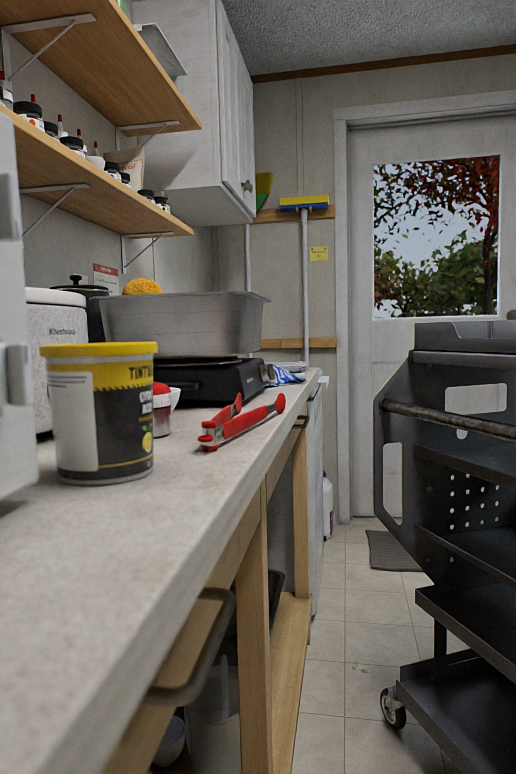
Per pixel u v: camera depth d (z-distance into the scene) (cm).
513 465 110.5
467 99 239.9
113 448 41.1
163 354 81.3
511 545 120.1
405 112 245.6
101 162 109.3
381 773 119.1
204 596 41.7
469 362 100.5
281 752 106.1
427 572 126.4
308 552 166.9
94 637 20.5
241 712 81.0
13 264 34.9
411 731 131.3
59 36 104.0
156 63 122.7
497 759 107.3
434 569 127.0
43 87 120.1
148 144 173.1
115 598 23.5
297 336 266.4
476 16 216.8
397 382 119.1
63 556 28.2
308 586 166.3
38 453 53.5
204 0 165.0
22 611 22.6
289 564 177.0
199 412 78.1
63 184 105.9
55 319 59.2
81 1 98.0
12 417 34.6
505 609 120.9
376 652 163.6
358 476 277.9
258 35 227.5
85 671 18.5
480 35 228.4
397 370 118.8
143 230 155.2
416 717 118.9
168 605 25.1
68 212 130.4
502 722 117.2
